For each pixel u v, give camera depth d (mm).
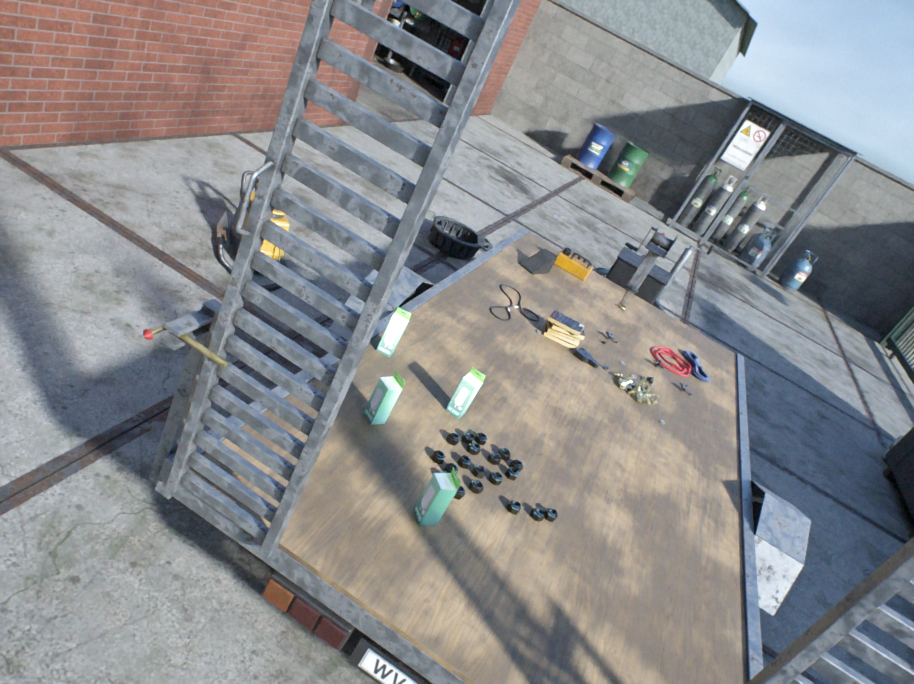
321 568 1746
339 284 1379
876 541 4496
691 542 2576
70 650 1844
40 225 3359
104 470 2353
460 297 3500
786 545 2801
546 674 1782
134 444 2500
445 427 2494
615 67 10582
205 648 2001
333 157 1286
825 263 10424
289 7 5325
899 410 7323
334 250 4560
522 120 11334
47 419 2427
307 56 1220
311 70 1243
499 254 4299
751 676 2099
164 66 4527
